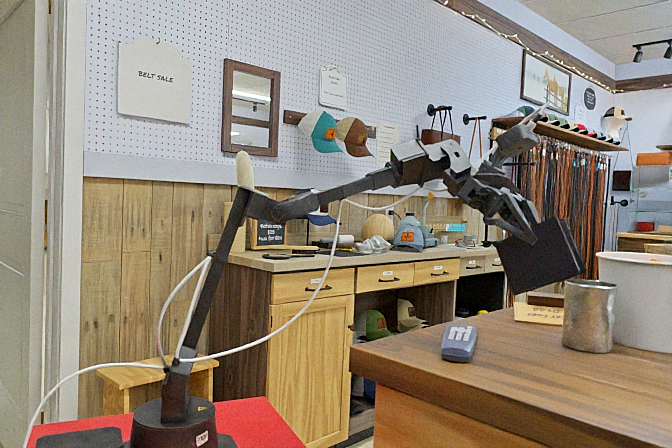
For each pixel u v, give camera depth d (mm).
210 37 2194
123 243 1989
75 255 1856
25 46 2002
